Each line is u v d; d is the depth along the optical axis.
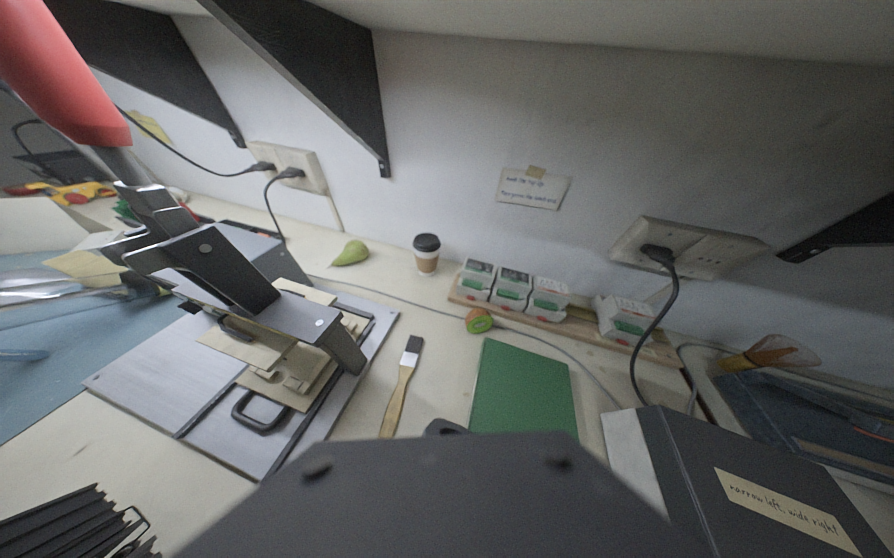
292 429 0.239
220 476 0.215
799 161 0.230
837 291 0.310
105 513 0.156
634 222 0.326
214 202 0.631
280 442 0.229
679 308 0.418
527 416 0.260
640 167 0.276
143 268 0.123
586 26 0.164
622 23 0.150
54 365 0.274
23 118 0.983
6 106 0.944
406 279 0.456
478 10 0.158
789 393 0.331
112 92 0.471
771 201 0.260
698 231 0.290
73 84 0.090
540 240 0.404
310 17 0.187
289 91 0.347
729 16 0.122
